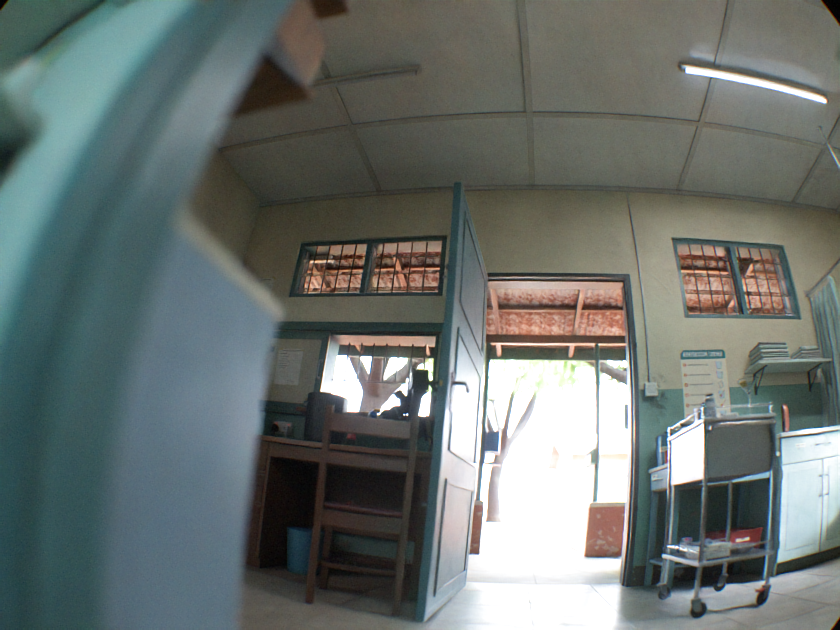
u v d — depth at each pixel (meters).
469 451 2.428
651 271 2.948
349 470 2.822
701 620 1.228
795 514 1.705
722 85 2.101
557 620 1.569
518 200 3.400
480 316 2.819
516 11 2.020
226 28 0.386
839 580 1.077
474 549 4.281
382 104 2.808
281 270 3.611
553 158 3.099
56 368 0.242
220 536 0.573
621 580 2.320
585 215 3.230
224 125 3.022
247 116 2.940
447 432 1.893
